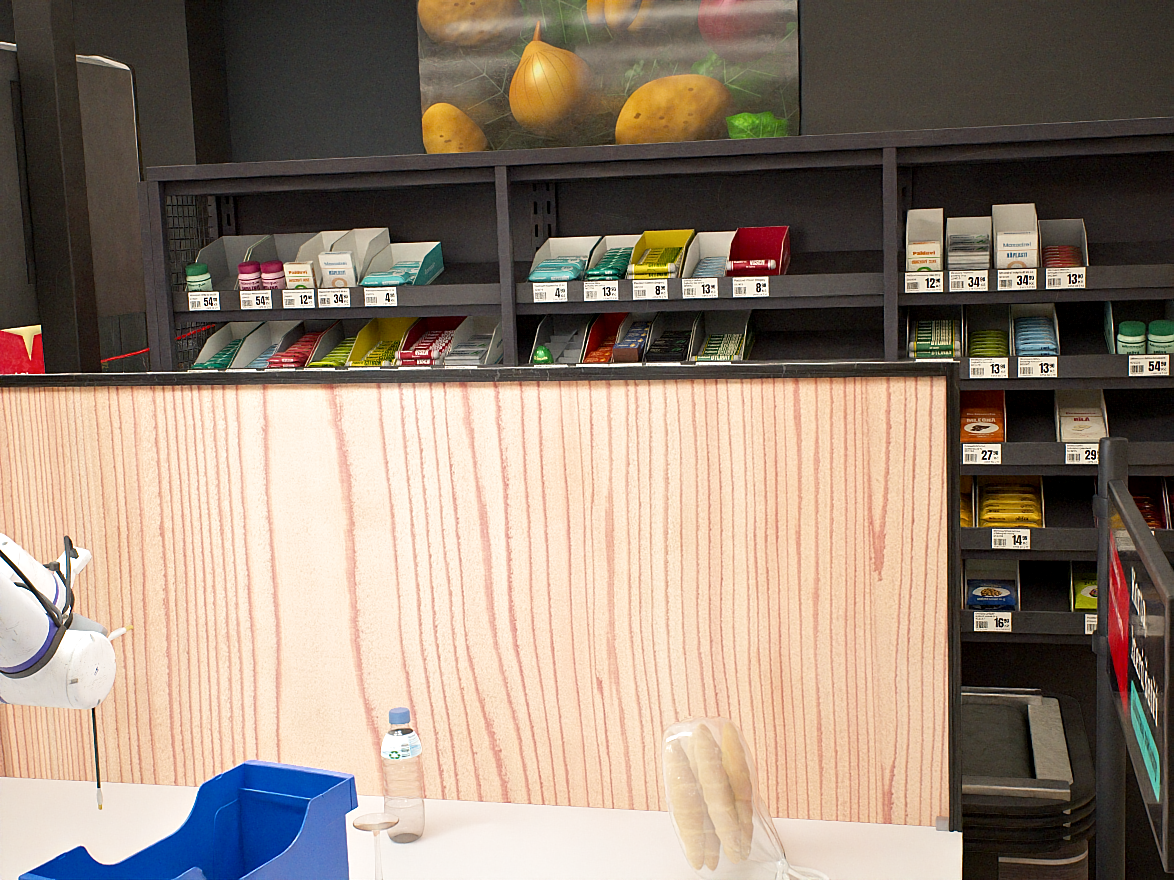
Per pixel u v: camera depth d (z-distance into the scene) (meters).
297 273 3.348
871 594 2.437
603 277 3.209
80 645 2.021
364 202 3.605
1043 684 3.406
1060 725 2.864
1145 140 2.937
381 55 6.272
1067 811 2.508
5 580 1.928
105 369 6.362
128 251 4.275
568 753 2.593
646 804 2.574
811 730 2.491
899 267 3.218
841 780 2.491
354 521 2.624
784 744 2.504
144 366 6.320
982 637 3.133
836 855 2.369
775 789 2.519
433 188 3.562
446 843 2.469
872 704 2.462
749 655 2.497
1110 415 3.236
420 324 3.503
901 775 2.467
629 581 2.526
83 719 2.801
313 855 1.856
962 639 3.145
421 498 2.590
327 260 3.345
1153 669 1.757
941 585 2.410
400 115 6.289
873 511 2.418
